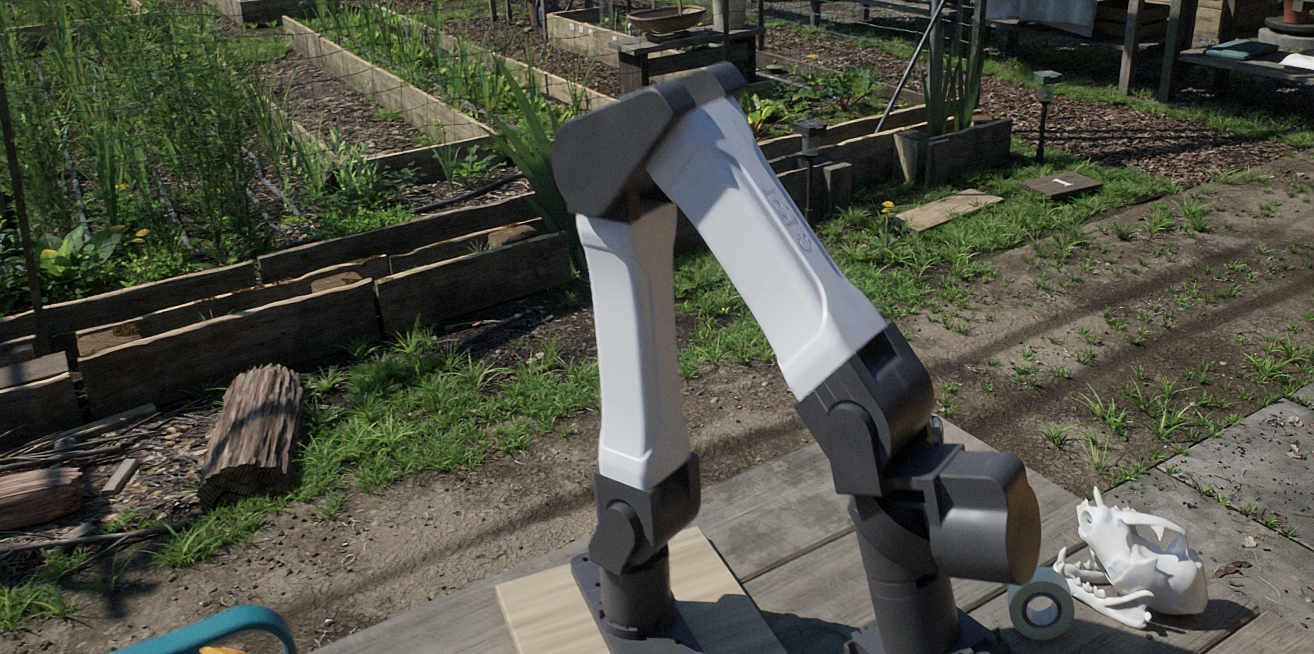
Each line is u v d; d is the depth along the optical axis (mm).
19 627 2296
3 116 3071
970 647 722
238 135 3687
